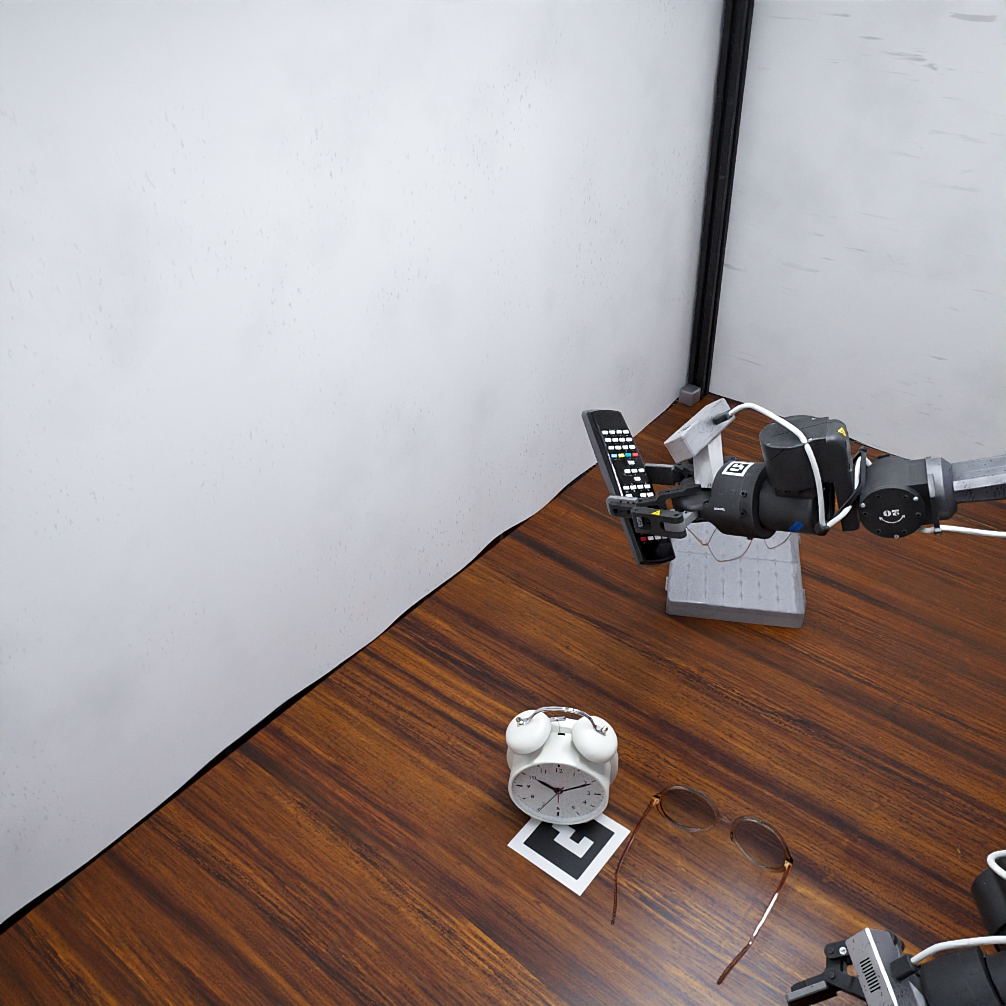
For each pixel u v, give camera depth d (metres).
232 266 0.838
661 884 0.921
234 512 0.951
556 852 0.953
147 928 0.899
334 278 0.932
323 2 0.811
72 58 0.670
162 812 1.004
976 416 1.404
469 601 1.260
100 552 0.838
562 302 1.272
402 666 1.167
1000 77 1.178
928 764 1.028
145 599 0.899
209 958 0.874
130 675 0.916
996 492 0.802
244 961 0.870
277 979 0.856
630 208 1.319
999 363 1.344
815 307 1.485
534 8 1.017
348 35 0.847
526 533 1.376
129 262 0.762
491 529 1.352
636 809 0.991
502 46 1.006
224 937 0.890
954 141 1.242
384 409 1.069
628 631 1.206
